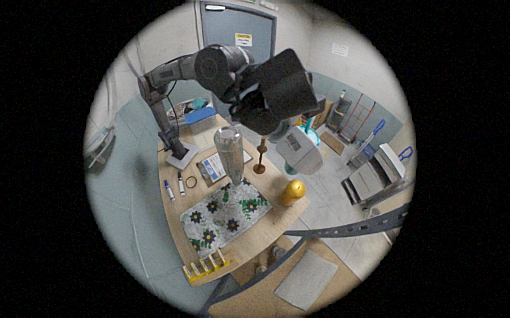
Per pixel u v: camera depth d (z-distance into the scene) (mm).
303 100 83
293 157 148
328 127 2256
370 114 1272
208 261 229
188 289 132
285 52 60
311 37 1276
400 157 587
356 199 962
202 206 353
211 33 706
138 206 206
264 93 98
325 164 1505
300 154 141
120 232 90
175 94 1005
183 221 307
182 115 817
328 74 1644
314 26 994
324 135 1997
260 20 772
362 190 852
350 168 1434
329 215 992
